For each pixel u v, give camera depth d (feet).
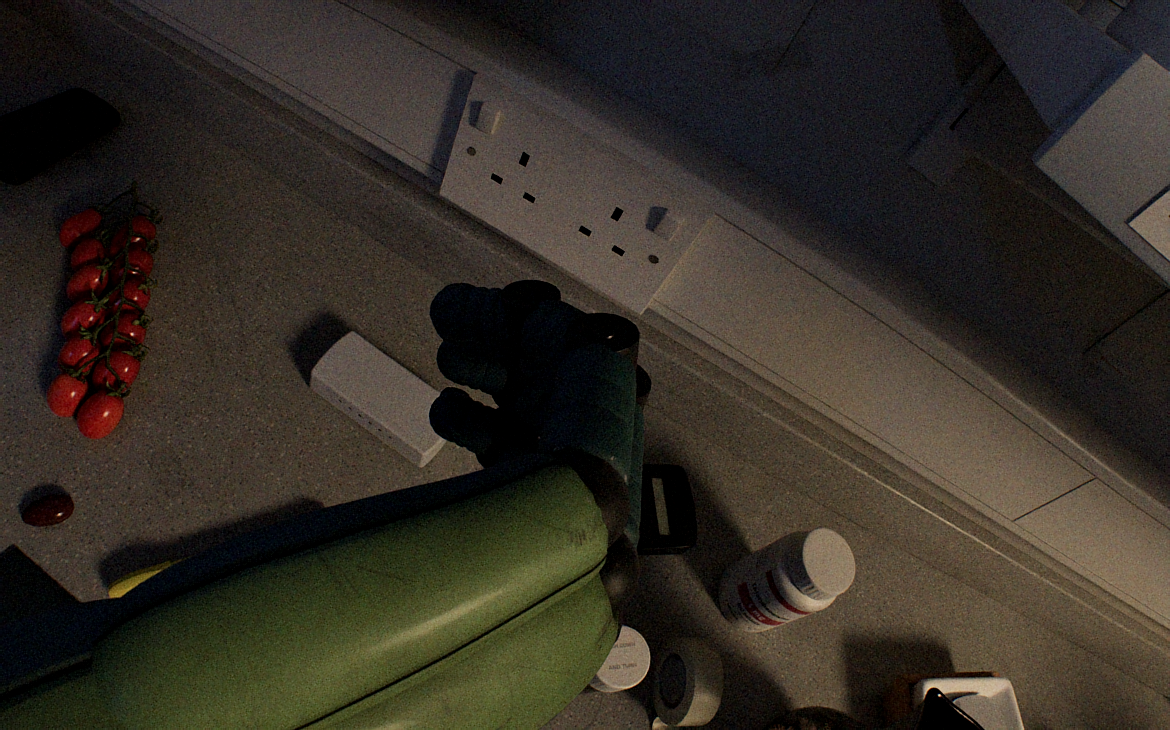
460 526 0.226
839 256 1.079
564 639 0.264
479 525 0.229
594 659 0.291
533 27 1.121
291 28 1.131
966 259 1.087
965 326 1.131
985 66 0.833
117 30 1.428
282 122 1.433
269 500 1.084
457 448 1.318
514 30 1.139
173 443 1.061
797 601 1.123
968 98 0.872
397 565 0.205
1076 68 0.277
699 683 1.006
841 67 0.964
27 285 1.094
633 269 1.182
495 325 0.411
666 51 1.063
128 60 1.491
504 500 0.241
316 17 1.095
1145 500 1.080
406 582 0.203
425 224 1.467
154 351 1.151
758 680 1.224
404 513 0.224
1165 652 1.499
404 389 1.269
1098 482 1.101
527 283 0.429
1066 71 0.286
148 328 1.173
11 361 0.994
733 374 1.510
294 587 0.185
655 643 1.204
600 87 1.114
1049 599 1.529
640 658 0.968
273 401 1.208
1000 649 1.509
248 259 1.384
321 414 1.237
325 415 1.240
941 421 1.170
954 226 1.057
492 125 1.068
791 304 1.134
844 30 0.922
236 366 1.216
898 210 1.085
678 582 1.314
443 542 0.218
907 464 1.282
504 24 1.137
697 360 1.480
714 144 1.147
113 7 1.448
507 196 1.179
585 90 1.086
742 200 1.059
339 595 0.190
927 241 1.099
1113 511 1.133
